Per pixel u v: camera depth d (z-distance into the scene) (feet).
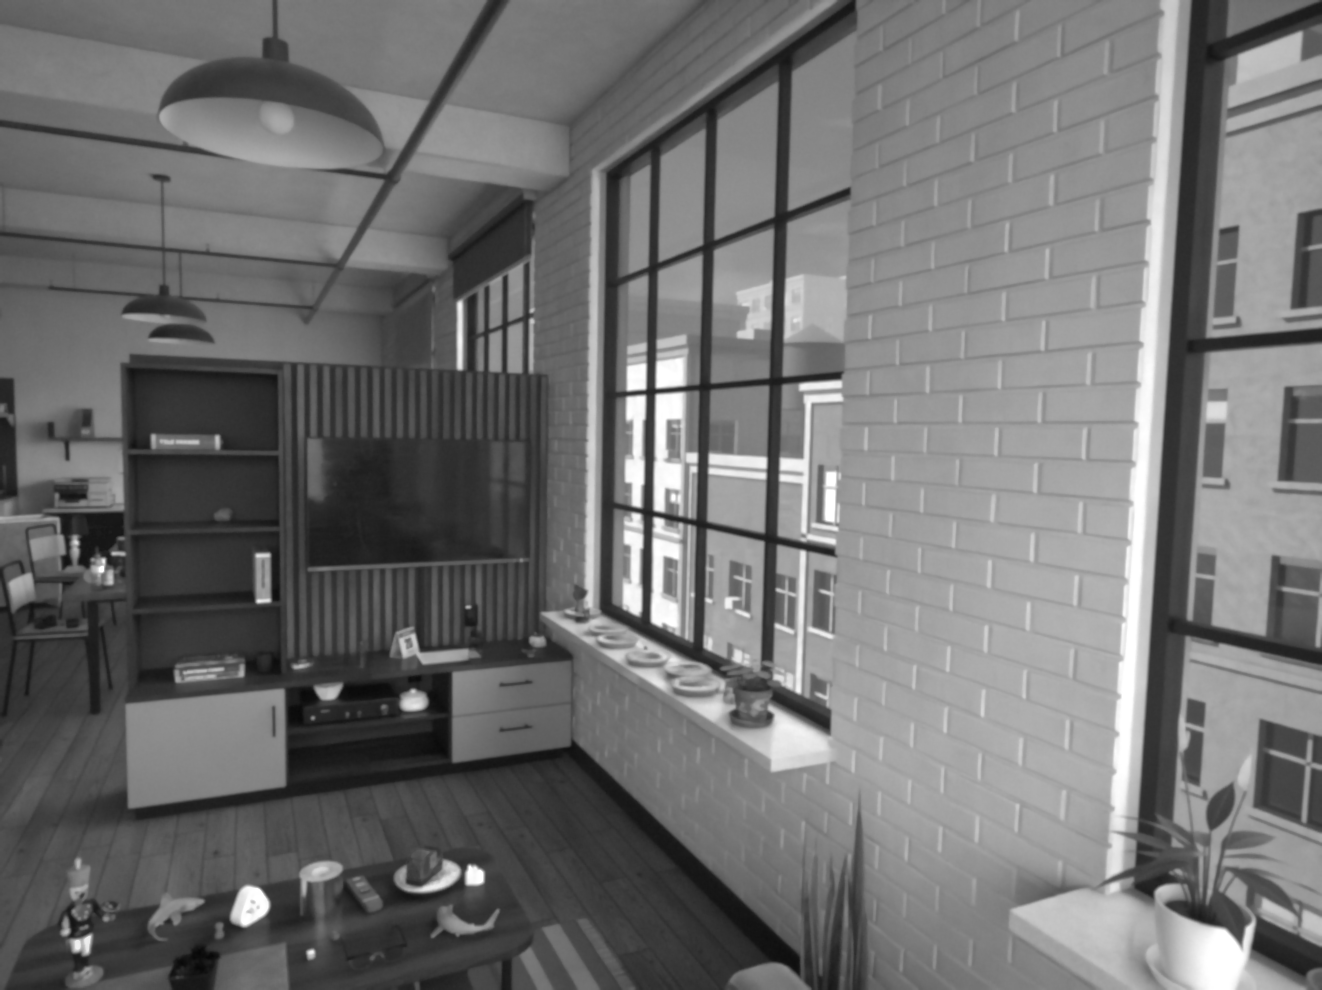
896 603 7.361
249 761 12.440
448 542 14.518
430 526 14.371
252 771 12.468
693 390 11.262
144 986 6.357
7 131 15.341
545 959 9.067
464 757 13.783
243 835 11.717
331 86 6.188
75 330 30.379
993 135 6.348
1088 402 5.659
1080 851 5.755
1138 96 5.319
